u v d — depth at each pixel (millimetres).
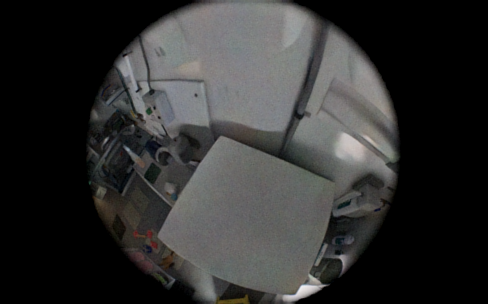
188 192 329
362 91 146
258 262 227
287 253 238
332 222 651
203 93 359
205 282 889
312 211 303
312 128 304
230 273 204
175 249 227
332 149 315
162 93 403
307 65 185
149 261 871
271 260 229
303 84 226
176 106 468
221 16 138
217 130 514
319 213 298
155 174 861
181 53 244
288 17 108
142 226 1213
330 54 137
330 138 293
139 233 1128
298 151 398
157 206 1457
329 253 508
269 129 386
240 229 282
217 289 835
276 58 205
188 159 619
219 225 285
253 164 387
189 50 247
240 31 170
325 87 201
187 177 881
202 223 284
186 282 834
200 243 251
